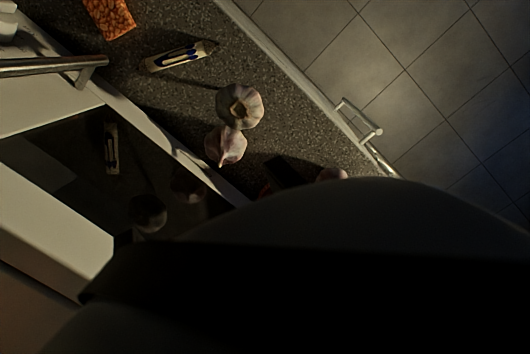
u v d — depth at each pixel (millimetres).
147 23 365
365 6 1122
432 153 1364
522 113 1271
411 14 1127
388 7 1120
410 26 1145
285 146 429
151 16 362
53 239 194
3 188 194
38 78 291
